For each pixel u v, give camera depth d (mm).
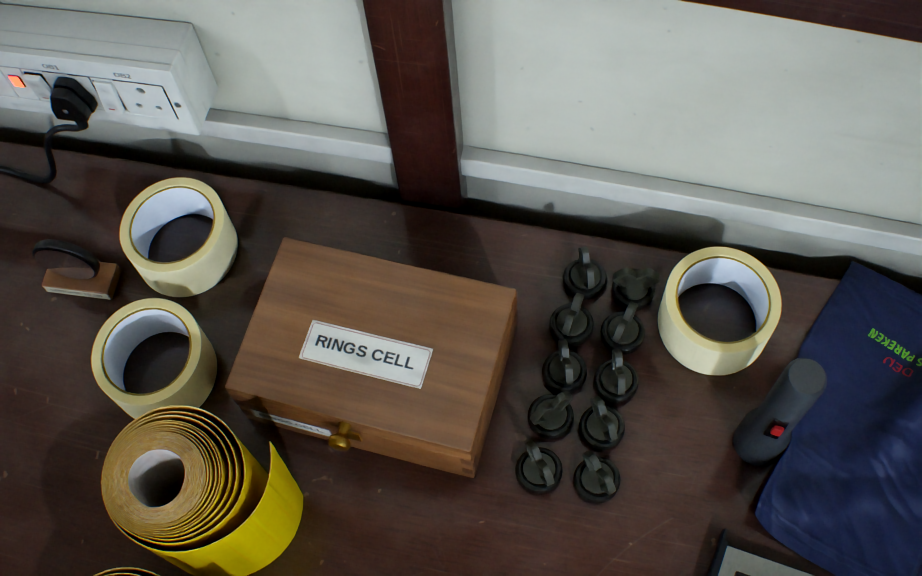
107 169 943
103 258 899
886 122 700
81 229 914
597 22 681
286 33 769
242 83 846
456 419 736
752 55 673
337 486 794
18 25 791
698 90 721
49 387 844
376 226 898
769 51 664
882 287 845
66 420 829
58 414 832
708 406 808
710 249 814
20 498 800
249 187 924
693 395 813
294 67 809
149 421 707
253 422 821
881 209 800
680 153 799
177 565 727
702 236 907
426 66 730
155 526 671
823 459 780
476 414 737
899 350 817
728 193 826
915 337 821
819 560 744
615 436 770
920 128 696
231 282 880
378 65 741
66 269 859
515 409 816
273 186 923
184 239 903
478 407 739
